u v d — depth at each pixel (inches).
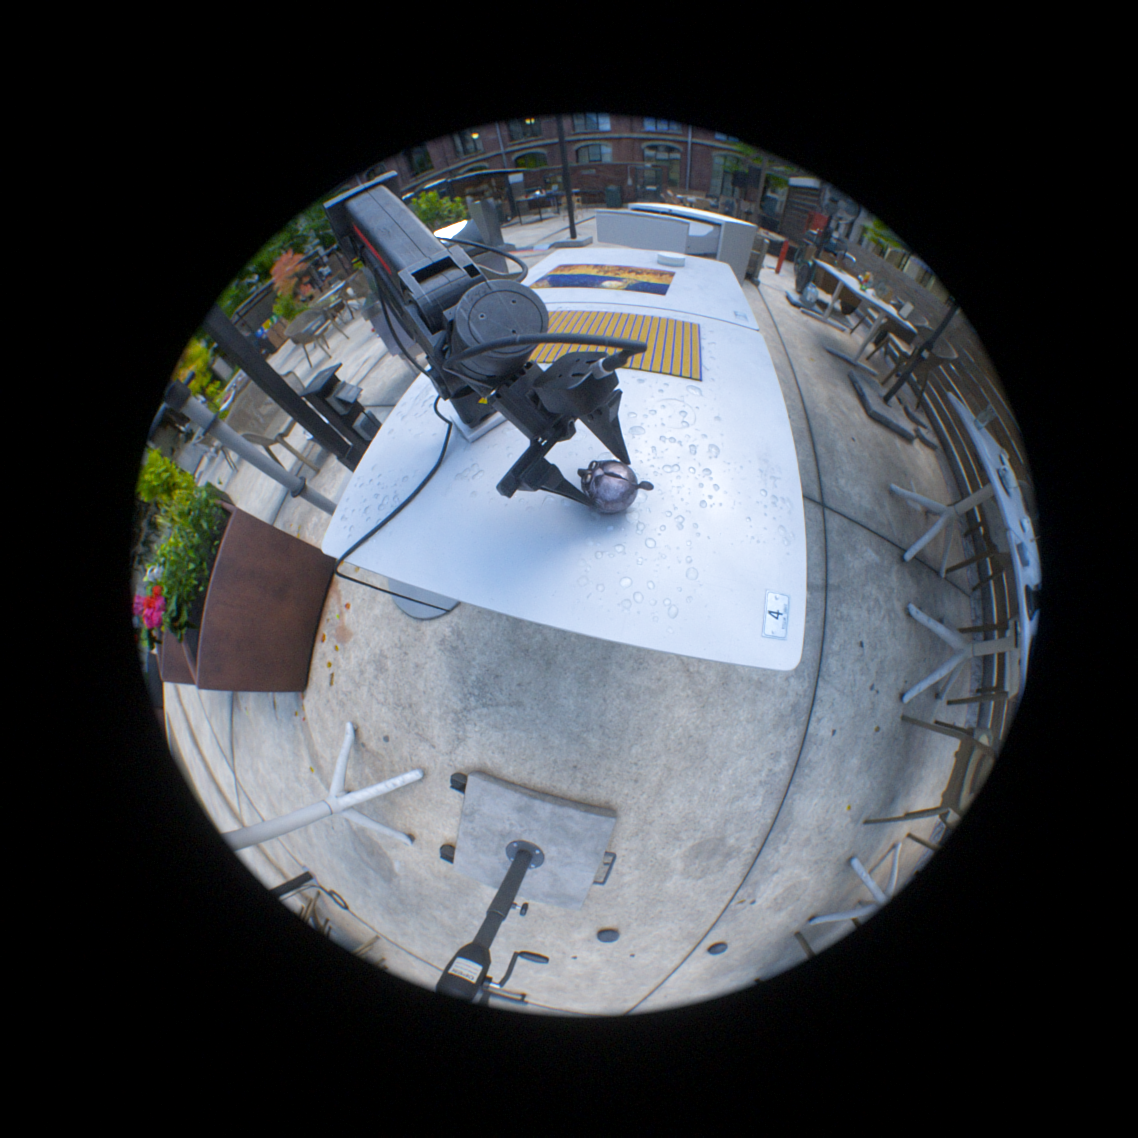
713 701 35.75
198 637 18.20
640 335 17.74
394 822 31.32
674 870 27.13
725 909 22.14
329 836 28.48
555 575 12.65
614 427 10.78
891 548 39.13
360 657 41.22
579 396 6.35
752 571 11.98
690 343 17.19
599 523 13.23
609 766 34.19
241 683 23.52
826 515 42.51
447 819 31.98
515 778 34.29
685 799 31.47
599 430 11.40
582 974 17.03
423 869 27.95
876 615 35.93
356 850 28.06
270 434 42.88
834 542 40.86
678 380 15.98
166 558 12.13
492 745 36.03
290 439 67.85
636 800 32.16
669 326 18.13
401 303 7.83
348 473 48.61
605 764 34.32
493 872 26.18
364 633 42.53
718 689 36.19
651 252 27.44
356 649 41.71
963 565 28.96
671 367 16.23
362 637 42.32
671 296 20.64
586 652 39.41
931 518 39.73
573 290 22.01
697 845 28.43
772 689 35.18
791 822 27.17
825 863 21.76
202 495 17.86
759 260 65.66
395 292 7.35
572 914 24.79
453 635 41.44
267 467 14.42
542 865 26.69
